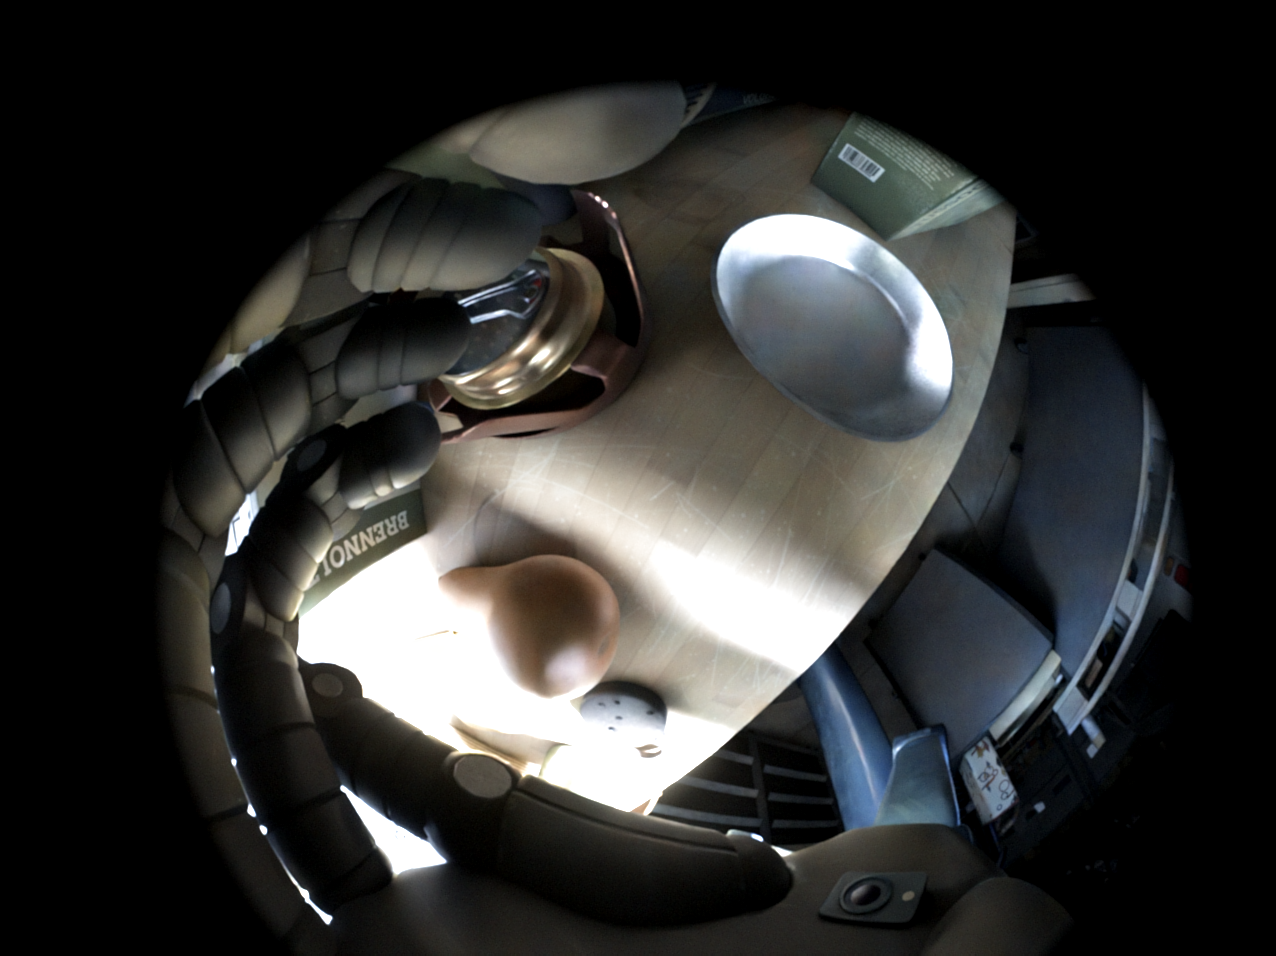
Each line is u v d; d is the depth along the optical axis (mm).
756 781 1324
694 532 137
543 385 74
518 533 140
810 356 81
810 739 1772
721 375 99
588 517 135
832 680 759
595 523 137
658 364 98
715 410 108
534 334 52
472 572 125
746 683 186
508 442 115
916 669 825
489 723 227
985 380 63
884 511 123
